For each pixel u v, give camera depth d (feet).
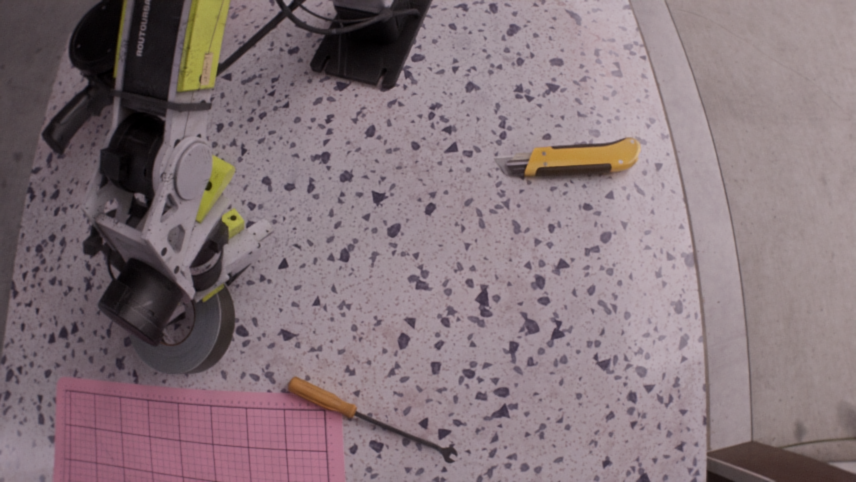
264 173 2.008
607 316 1.785
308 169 2.000
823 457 3.945
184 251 1.089
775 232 4.615
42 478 1.702
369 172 1.982
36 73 5.822
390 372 1.778
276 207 1.966
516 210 1.910
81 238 1.989
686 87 5.122
